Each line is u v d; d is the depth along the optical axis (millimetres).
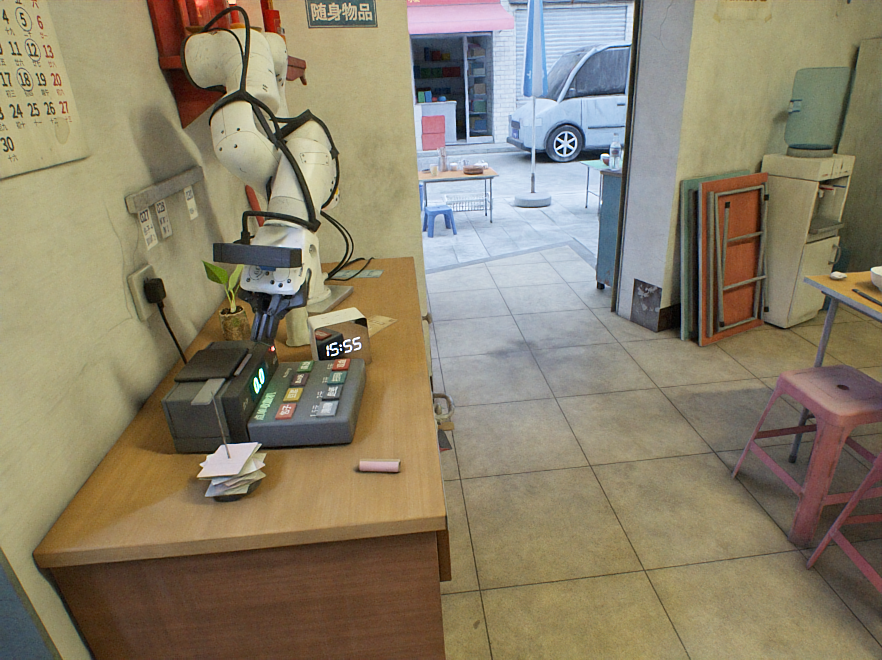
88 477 791
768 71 2778
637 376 2667
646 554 1676
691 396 2480
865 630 1399
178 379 824
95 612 715
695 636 1419
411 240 2181
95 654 748
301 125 1148
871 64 2951
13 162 676
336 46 1799
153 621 731
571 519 1827
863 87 3014
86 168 850
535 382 2663
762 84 2791
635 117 2871
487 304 3613
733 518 1790
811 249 2849
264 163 813
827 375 1729
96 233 866
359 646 789
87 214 844
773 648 1374
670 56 2591
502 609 1526
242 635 758
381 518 684
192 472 784
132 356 950
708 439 2184
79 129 829
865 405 1566
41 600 667
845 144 3170
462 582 1617
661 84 2676
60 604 702
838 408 1557
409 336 1174
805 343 2895
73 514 712
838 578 1552
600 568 1638
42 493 689
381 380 1005
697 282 2942
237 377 835
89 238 845
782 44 2757
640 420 2329
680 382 2596
